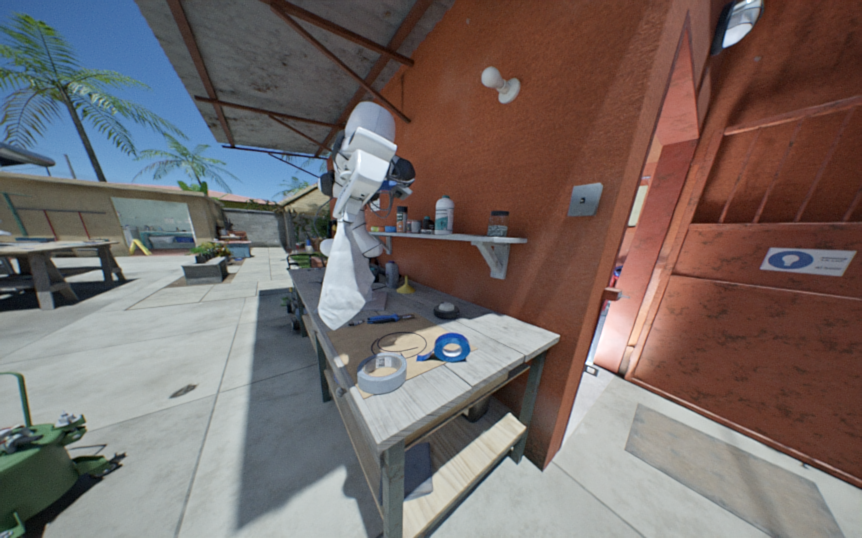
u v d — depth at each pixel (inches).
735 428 45.87
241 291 129.08
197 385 52.49
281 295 125.19
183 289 128.00
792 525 30.60
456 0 37.61
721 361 46.97
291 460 36.46
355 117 15.03
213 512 29.44
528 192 31.92
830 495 34.75
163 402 47.09
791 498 33.91
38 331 74.11
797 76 38.42
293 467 35.41
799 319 39.00
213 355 64.83
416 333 29.14
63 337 71.06
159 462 35.28
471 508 31.09
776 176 39.31
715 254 46.14
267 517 29.17
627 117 22.55
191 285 137.54
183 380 53.96
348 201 13.92
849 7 34.49
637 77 21.60
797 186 39.71
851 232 34.57
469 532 28.56
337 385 42.31
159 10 36.83
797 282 38.79
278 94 62.07
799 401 39.83
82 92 256.70
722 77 44.42
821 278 36.96
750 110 42.43
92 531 27.15
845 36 34.98
